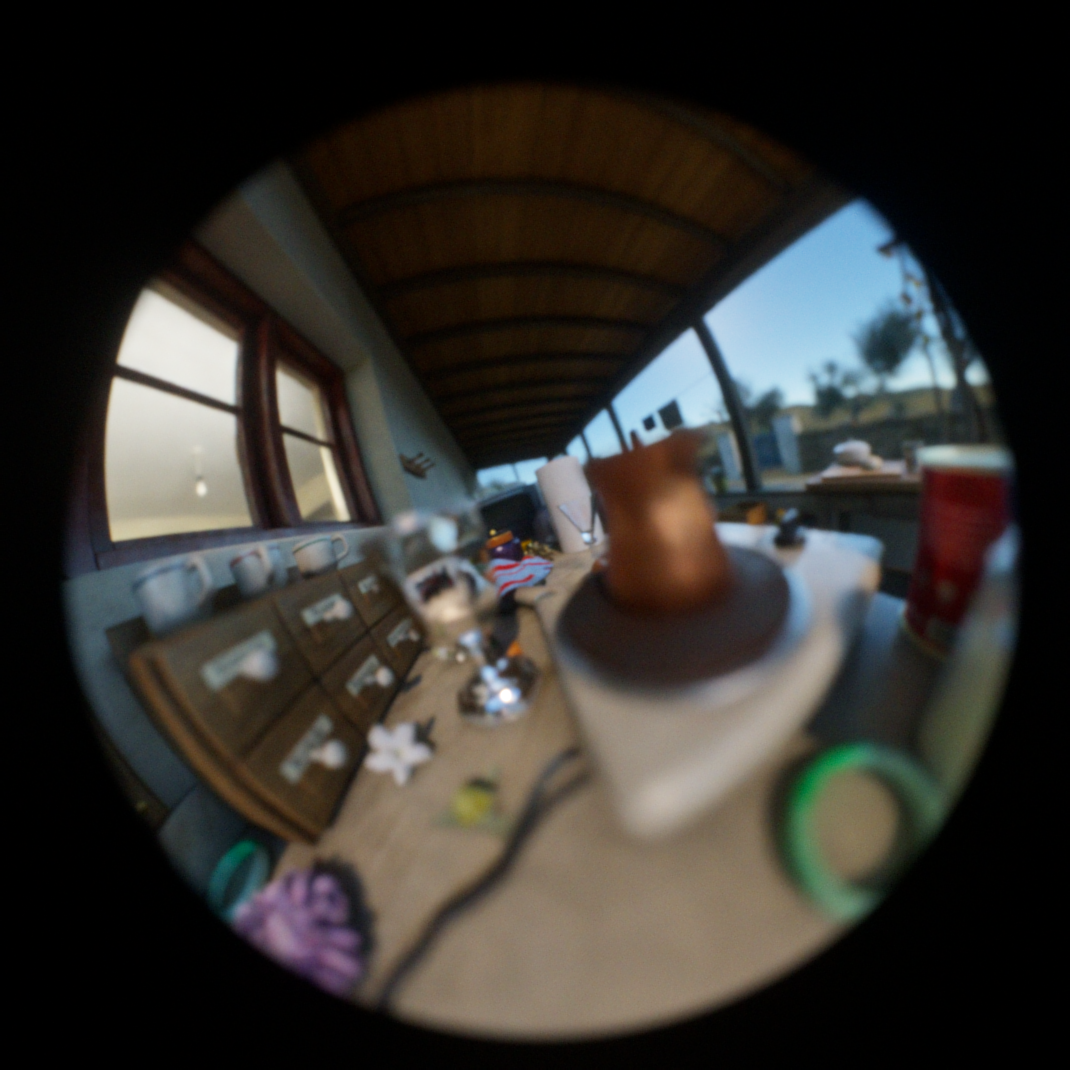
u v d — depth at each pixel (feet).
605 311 4.564
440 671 0.802
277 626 0.346
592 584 0.563
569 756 0.352
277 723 0.241
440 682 0.729
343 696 0.464
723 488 5.720
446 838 0.218
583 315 4.734
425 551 0.385
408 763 0.364
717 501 5.975
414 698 0.666
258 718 0.204
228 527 0.766
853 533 2.251
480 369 6.410
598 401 10.152
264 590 0.424
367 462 2.721
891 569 1.434
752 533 0.521
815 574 0.258
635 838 0.174
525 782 0.318
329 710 0.394
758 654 0.195
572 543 1.841
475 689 0.541
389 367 3.167
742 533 0.551
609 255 2.577
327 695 0.421
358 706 0.498
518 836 0.181
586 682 0.308
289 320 0.976
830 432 7.561
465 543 0.443
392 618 0.895
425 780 0.347
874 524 1.762
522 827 0.189
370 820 0.238
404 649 0.873
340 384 2.226
